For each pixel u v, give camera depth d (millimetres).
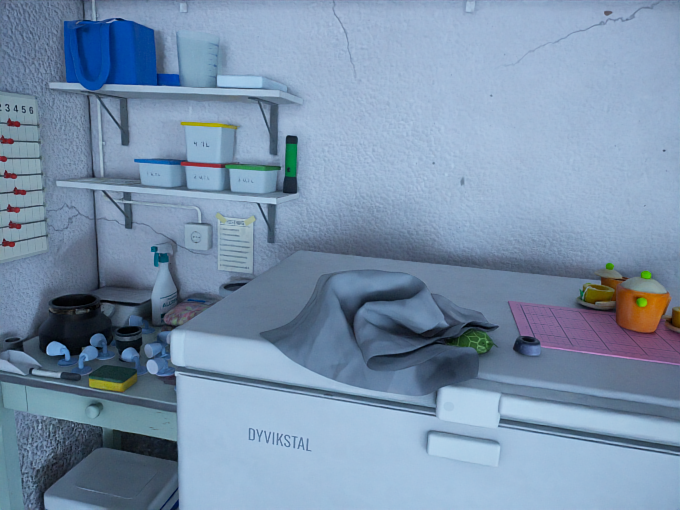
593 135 1318
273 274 1018
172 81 1465
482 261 1450
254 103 1502
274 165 1528
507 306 890
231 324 725
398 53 1381
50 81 1461
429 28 1352
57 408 1256
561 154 1345
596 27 1265
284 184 1466
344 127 1455
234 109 1520
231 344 674
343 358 636
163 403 1138
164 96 1444
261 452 702
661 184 1307
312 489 697
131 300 1585
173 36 1513
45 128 1459
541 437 608
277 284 946
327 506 697
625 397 576
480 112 1367
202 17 1480
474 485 641
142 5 1514
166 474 1532
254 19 1447
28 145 1386
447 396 581
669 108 1265
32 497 1560
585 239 1376
